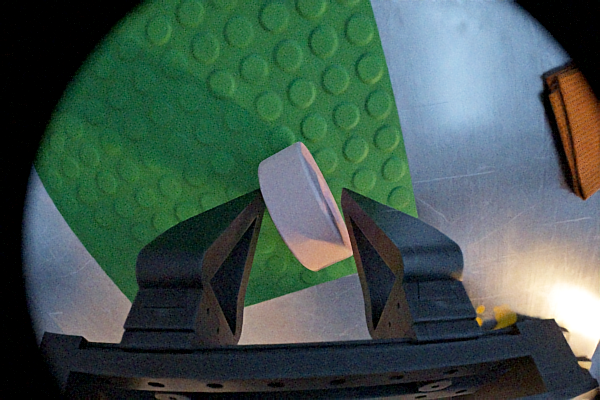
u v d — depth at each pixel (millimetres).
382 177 182
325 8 131
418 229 90
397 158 176
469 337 69
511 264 233
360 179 182
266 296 230
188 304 69
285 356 63
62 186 167
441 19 137
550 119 168
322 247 129
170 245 74
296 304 240
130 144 159
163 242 76
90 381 60
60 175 163
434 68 151
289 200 120
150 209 183
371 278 113
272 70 145
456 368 65
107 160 162
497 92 159
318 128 164
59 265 203
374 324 110
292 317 248
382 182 184
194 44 135
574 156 174
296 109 157
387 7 134
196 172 172
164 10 123
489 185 192
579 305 273
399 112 164
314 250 129
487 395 82
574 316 283
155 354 61
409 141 173
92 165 163
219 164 171
